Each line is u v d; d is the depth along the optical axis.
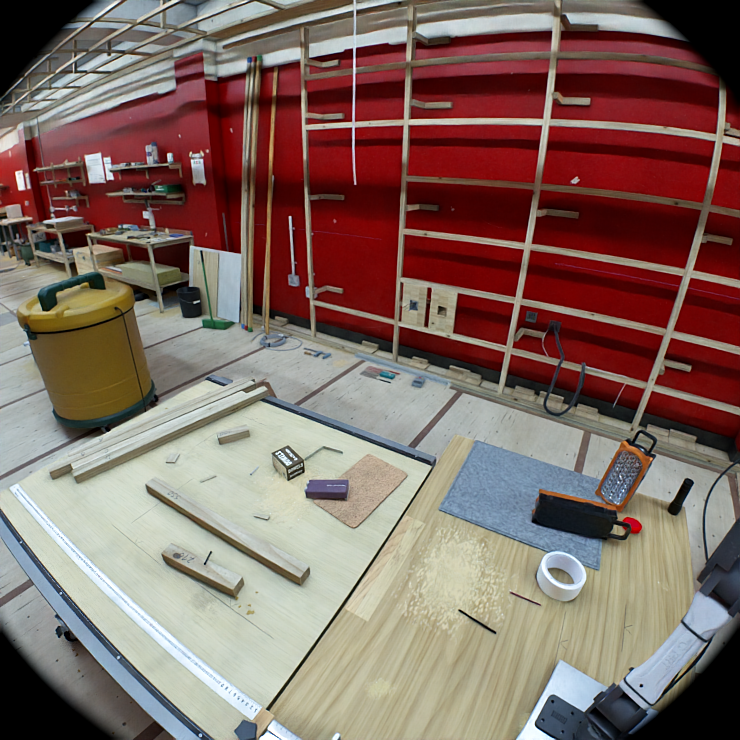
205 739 0.557
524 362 2.938
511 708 0.620
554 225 2.476
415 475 1.168
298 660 0.701
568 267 2.524
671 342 2.328
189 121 3.730
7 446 2.258
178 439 1.294
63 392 2.217
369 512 1.034
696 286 2.140
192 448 1.255
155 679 0.644
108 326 2.217
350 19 2.643
